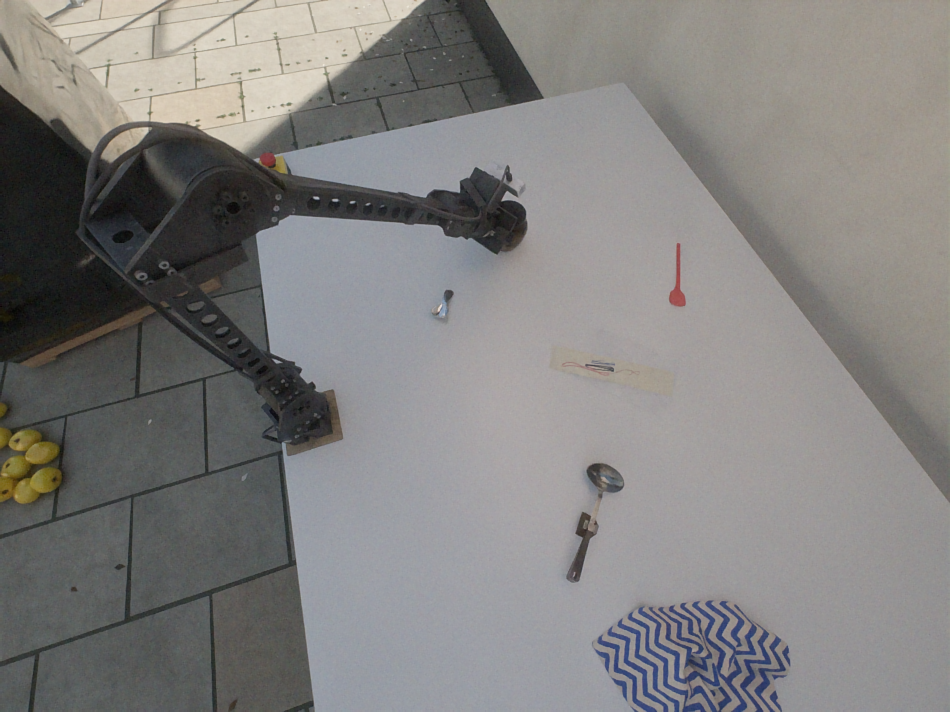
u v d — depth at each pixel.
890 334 0.821
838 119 0.804
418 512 0.705
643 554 0.682
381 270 0.924
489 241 0.790
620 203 1.022
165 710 1.203
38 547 1.383
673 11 1.117
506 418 0.779
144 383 1.641
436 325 0.865
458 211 0.600
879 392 0.873
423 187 1.037
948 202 0.681
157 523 1.420
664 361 0.835
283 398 0.577
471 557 0.676
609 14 1.376
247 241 1.959
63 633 1.281
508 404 0.792
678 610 0.644
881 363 0.853
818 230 0.902
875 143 0.757
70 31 2.691
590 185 1.048
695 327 0.871
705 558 0.681
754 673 0.610
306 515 0.701
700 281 0.923
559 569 0.671
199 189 0.282
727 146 1.070
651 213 1.010
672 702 0.560
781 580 0.668
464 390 0.803
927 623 0.645
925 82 0.668
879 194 0.773
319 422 0.695
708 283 0.921
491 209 0.682
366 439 0.758
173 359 1.688
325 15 2.816
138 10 2.810
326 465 0.737
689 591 0.660
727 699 0.591
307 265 0.927
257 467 1.506
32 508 1.436
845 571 0.675
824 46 0.792
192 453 1.525
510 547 0.684
